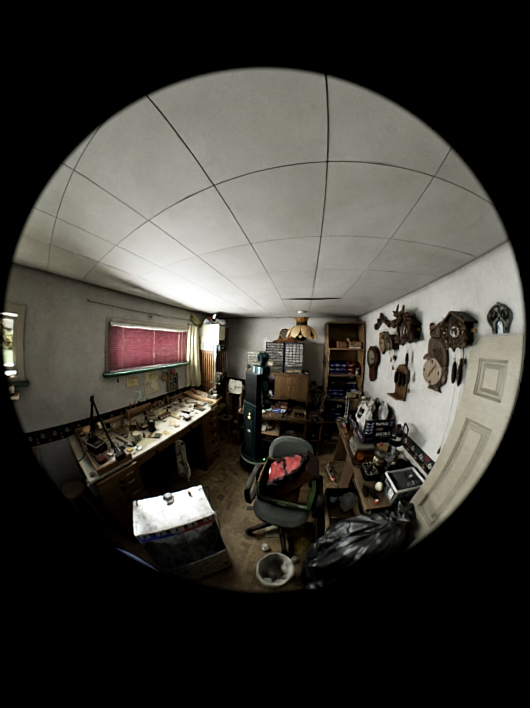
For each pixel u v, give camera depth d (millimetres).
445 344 479
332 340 2108
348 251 570
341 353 2264
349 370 2026
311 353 2443
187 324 2105
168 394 1689
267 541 573
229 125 136
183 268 788
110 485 375
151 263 679
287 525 546
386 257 546
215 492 1092
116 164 140
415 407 753
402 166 150
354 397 1952
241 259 718
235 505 956
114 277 770
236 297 1451
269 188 307
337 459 1591
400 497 401
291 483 760
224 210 388
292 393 2191
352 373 1957
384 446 923
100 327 910
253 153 205
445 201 166
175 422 1218
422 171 133
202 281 1014
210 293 1312
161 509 385
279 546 520
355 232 439
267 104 96
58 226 197
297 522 560
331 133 139
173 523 329
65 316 597
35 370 337
